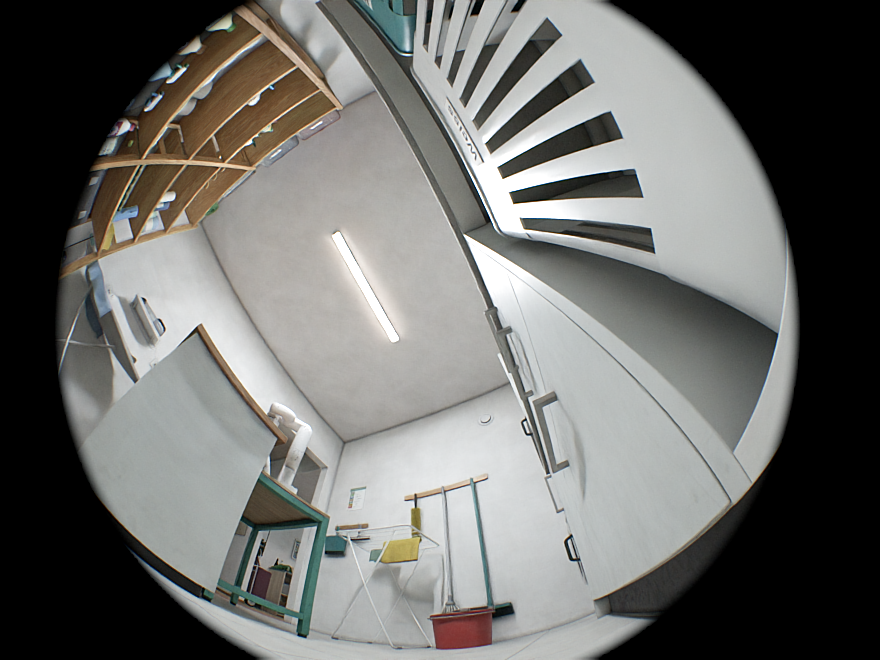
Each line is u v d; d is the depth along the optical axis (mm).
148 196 819
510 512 1675
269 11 343
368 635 954
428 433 2908
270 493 1010
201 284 2039
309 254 2409
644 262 117
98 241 552
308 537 1916
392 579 1455
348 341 2781
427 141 601
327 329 2723
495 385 3033
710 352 77
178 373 665
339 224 2310
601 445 214
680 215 70
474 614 796
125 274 1100
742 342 64
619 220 118
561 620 705
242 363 2302
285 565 2517
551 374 360
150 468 391
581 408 255
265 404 2385
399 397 3073
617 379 144
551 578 1041
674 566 108
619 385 143
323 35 750
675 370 87
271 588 2053
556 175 158
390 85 525
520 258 320
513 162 638
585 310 165
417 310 2660
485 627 722
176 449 529
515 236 354
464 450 2469
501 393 2936
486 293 792
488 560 1378
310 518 1094
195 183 1124
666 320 113
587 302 172
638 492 134
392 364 2896
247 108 971
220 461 686
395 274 2515
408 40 225
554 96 537
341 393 3048
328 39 809
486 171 296
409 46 243
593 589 439
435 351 2841
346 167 2098
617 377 143
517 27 73
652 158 68
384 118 1918
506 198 285
